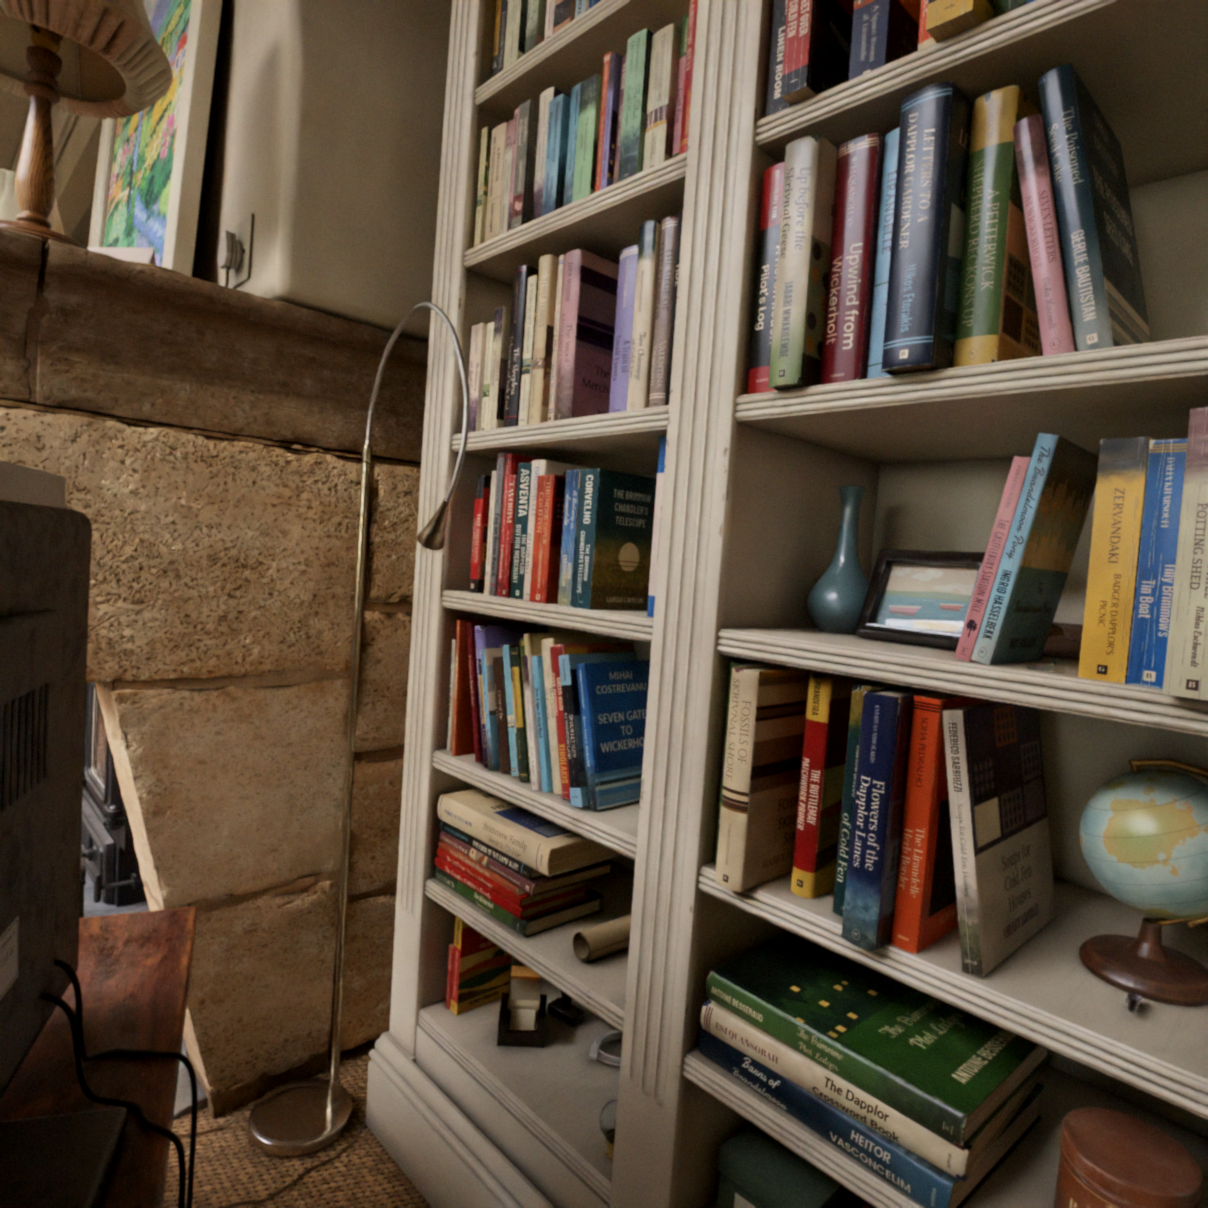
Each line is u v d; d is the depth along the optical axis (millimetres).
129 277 1053
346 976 1463
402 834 1301
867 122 747
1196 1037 562
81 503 1079
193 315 1135
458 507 1243
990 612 634
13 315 1002
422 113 1325
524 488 1127
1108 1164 614
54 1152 637
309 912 1387
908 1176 660
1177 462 543
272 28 1233
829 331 753
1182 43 600
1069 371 582
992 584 636
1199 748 773
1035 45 619
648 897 888
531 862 1073
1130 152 758
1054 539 657
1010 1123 714
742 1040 794
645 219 998
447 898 1206
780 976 841
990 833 665
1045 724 880
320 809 1383
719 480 820
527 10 1143
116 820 1550
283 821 1338
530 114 1109
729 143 822
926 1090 663
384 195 1285
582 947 1048
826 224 752
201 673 1214
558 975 1006
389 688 1451
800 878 776
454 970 1264
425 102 1336
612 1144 963
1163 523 549
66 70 1174
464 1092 1158
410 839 1284
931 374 661
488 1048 1177
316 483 1304
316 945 1406
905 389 678
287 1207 1143
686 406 862
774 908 768
